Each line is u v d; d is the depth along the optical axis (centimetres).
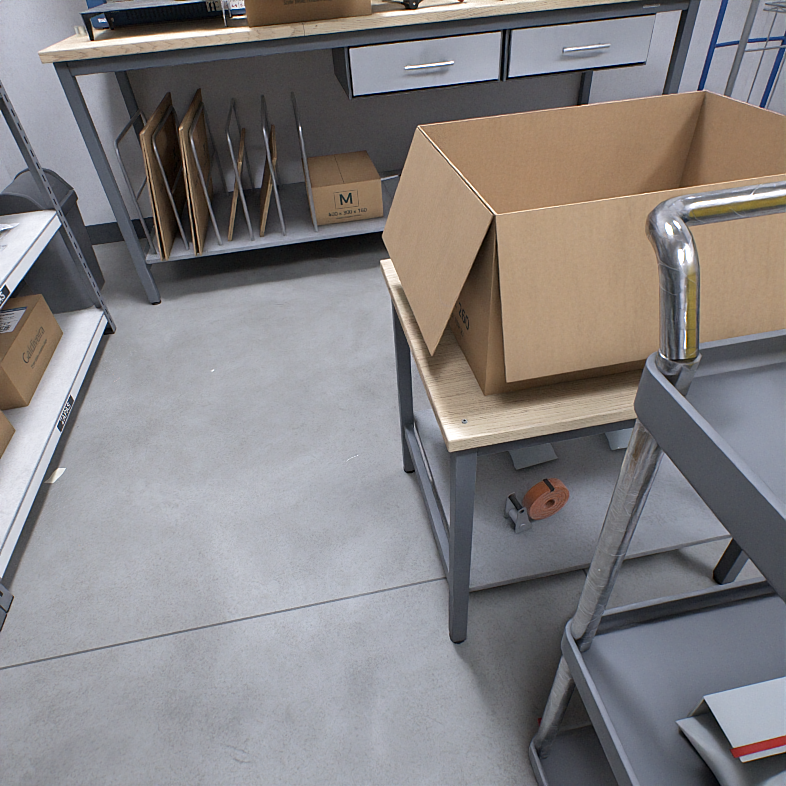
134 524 136.2
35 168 170.2
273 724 99.0
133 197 199.9
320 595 117.9
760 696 46.5
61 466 153.8
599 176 97.0
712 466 29.9
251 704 101.9
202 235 215.7
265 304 215.7
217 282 232.8
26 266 151.8
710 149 91.8
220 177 264.0
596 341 63.4
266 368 182.9
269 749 96.0
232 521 134.8
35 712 103.5
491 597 114.9
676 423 32.5
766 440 31.8
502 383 73.0
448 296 65.8
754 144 82.9
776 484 29.3
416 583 118.5
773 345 36.7
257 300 218.6
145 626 115.2
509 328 61.4
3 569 120.7
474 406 72.6
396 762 93.1
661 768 49.7
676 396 32.3
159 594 120.8
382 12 179.5
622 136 93.1
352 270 232.7
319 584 120.0
